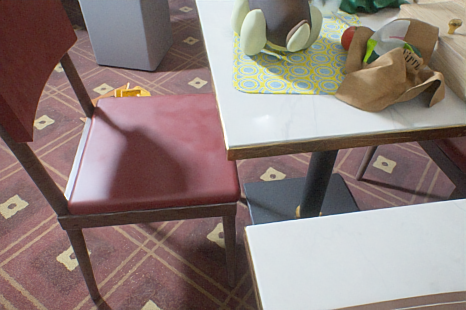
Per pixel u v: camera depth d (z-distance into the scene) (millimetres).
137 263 1199
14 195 1392
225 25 810
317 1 883
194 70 2086
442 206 453
